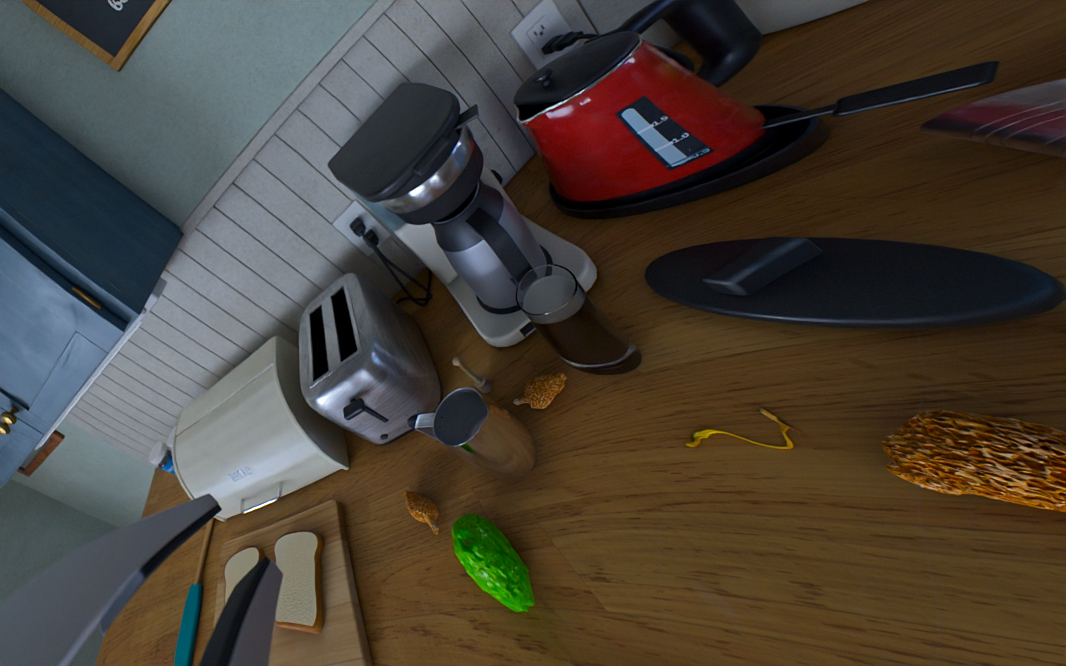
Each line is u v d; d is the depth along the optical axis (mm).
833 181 330
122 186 702
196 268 774
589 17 505
